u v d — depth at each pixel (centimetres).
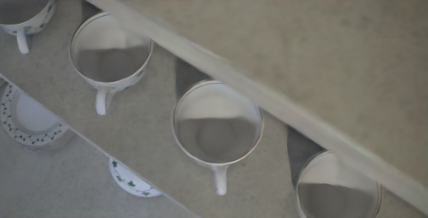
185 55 17.8
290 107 16.3
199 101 50.2
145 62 47.8
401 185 16.0
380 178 16.6
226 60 16.5
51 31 55.3
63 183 86.9
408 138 15.9
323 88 16.3
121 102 52.7
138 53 53.1
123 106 52.6
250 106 48.5
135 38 52.7
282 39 16.9
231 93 49.3
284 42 16.8
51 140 83.8
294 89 16.3
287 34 17.0
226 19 17.0
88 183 87.2
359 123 16.0
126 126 51.8
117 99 52.8
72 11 56.4
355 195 48.8
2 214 83.9
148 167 50.5
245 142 49.7
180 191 49.8
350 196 49.2
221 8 17.2
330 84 16.4
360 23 17.3
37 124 85.7
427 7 17.9
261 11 17.2
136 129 51.8
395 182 16.1
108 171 88.2
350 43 17.0
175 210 86.5
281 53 16.7
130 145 51.1
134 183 77.7
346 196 49.6
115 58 53.8
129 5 17.1
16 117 85.8
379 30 17.3
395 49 17.1
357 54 16.9
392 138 15.9
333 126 15.9
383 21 17.5
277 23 17.1
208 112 51.4
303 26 17.1
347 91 16.4
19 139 83.5
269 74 16.4
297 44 16.9
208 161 44.8
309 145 52.3
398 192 16.6
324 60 16.7
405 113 16.2
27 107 86.7
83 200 86.1
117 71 53.3
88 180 87.4
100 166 88.4
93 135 51.3
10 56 53.9
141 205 86.5
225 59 16.5
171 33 16.9
